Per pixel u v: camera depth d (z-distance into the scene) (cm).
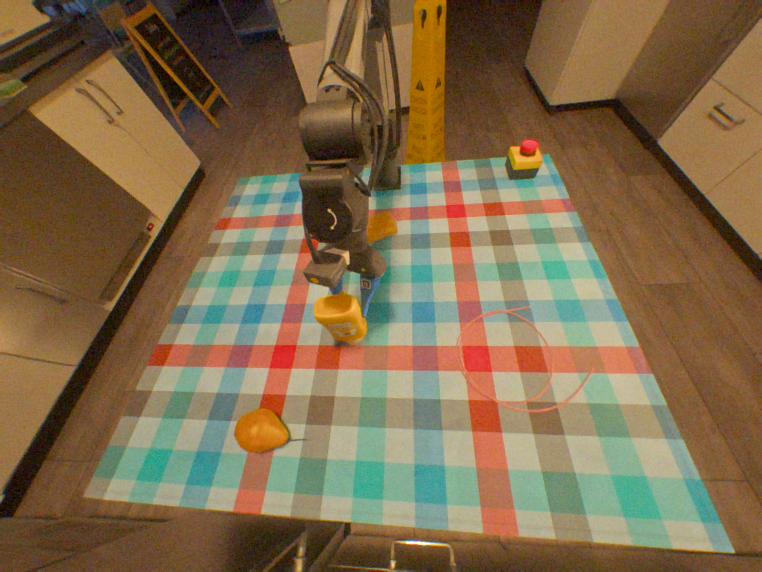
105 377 135.4
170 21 480.0
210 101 253.9
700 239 137.3
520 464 38.0
